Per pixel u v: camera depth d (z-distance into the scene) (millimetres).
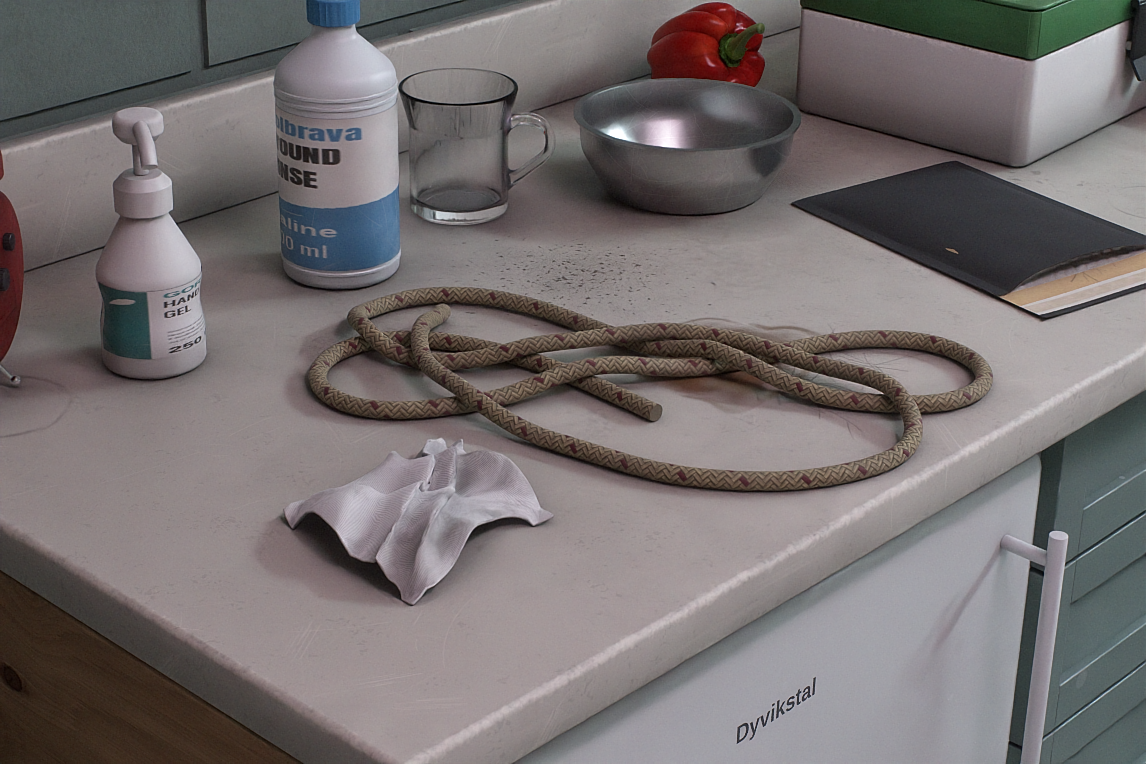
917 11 1724
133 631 1120
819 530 1193
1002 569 1416
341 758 1020
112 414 1306
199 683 1089
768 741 1266
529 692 1046
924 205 1601
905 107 1760
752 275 1514
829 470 1232
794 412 1322
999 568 1412
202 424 1296
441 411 1304
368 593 1126
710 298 1476
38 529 1180
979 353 1403
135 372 1344
